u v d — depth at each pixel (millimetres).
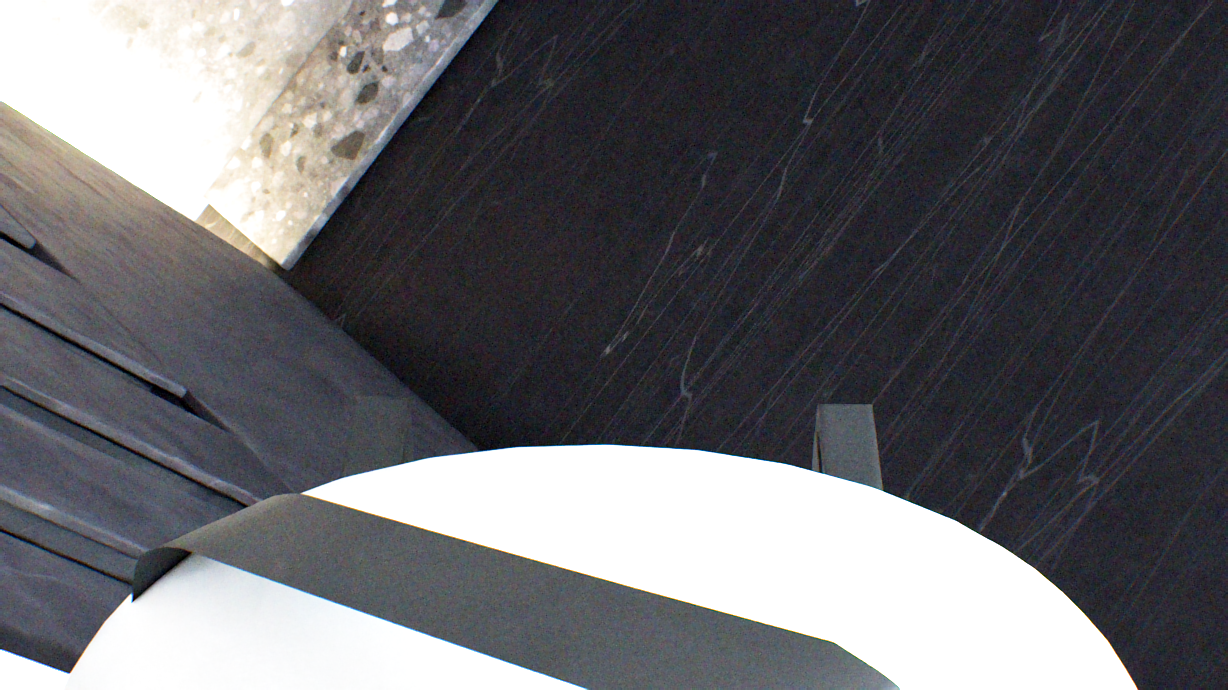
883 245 1510
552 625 120
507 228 1642
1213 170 1425
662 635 116
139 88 1663
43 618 544
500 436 1591
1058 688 142
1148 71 1466
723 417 1522
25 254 991
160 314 1115
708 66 1612
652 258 1583
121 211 1370
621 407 1557
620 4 1661
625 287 1585
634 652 115
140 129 1685
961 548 150
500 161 1663
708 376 1536
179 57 1673
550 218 1629
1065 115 1482
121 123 1669
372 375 1532
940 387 1462
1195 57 1454
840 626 137
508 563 130
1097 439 1405
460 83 1701
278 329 1396
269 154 1744
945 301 1479
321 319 1625
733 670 111
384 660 134
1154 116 1454
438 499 147
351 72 1735
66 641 541
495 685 130
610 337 1578
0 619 519
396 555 135
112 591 610
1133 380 1406
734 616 116
